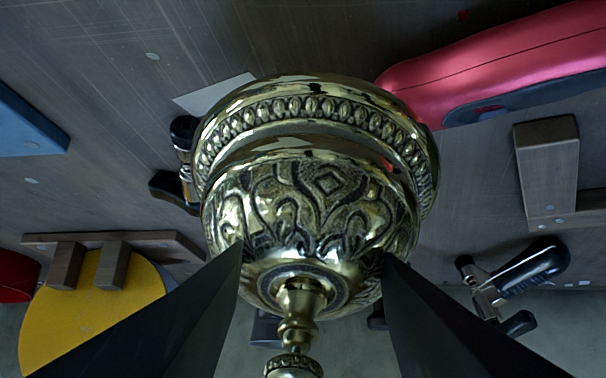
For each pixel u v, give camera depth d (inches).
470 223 16.64
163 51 9.43
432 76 8.09
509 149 12.10
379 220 5.80
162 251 19.78
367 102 6.25
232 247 5.52
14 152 12.55
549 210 13.58
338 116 6.16
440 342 4.34
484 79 7.58
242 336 25.62
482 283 18.58
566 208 13.40
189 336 3.68
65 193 16.01
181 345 3.51
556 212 13.68
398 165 6.50
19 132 11.61
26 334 18.59
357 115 6.17
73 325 18.39
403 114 6.43
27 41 9.40
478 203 15.11
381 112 6.30
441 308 4.55
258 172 5.84
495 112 8.71
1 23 9.00
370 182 5.83
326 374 24.01
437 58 8.09
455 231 17.40
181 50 9.38
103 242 19.06
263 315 16.60
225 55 9.43
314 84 6.20
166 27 8.84
